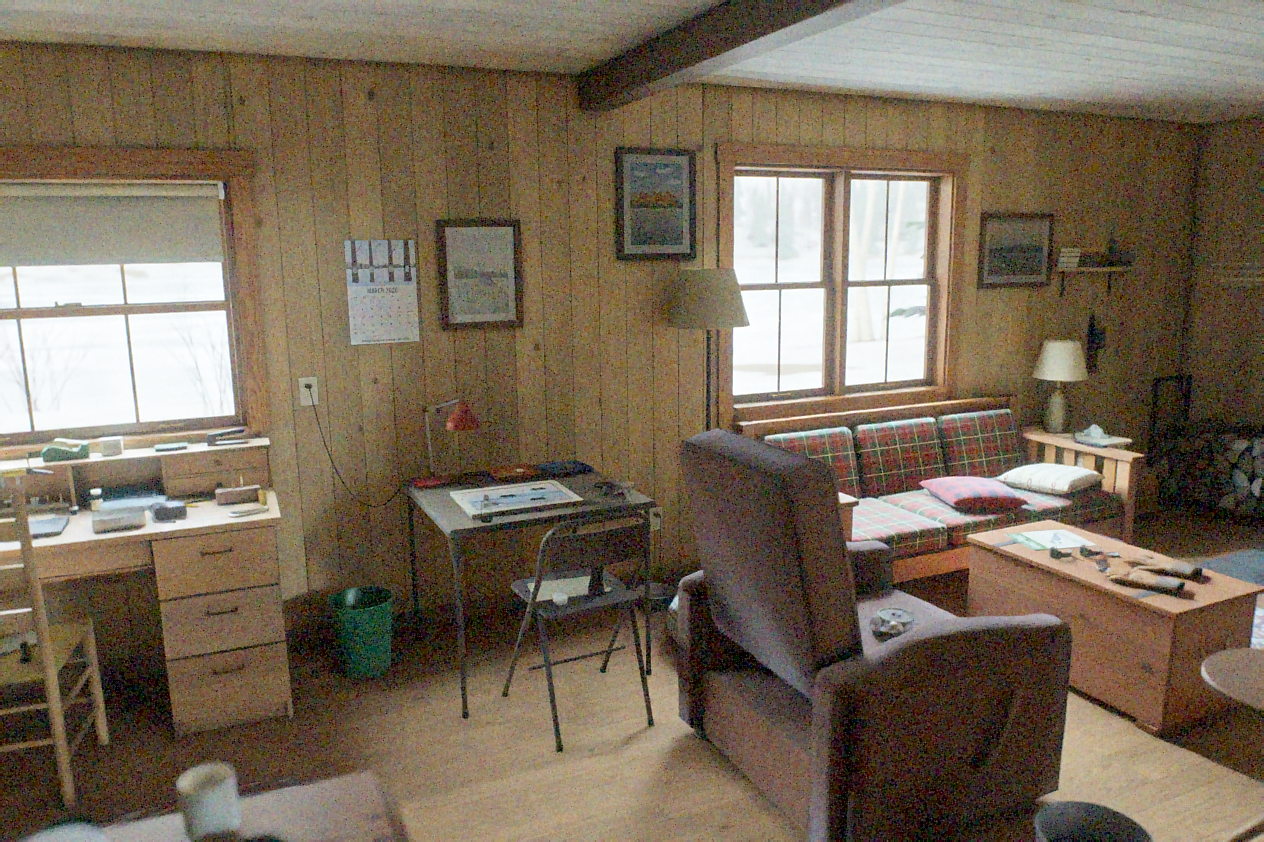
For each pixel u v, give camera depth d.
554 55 3.505
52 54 3.107
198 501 3.276
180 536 2.962
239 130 3.392
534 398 4.053
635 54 3.370
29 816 2.648
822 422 4.601
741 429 4.403
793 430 4.535
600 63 3.668
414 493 3.557
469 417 3.502
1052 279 5.256
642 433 4.305
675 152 4.121
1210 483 5.297
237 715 3.176
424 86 3.643
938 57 3.615
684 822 2.607
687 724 3.046
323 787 1.515
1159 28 3.131
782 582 2.403
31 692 3.392
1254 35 3.225
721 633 2.979
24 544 2.503
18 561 2.793
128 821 2.617
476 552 4.057
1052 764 2.602
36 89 3.104
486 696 3.376
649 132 4.075
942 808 2.437
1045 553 3.485
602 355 4.155
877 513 4.181
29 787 2.797
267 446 3.454
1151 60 3.675
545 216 3.939
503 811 2.671
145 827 1.406
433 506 3.365
